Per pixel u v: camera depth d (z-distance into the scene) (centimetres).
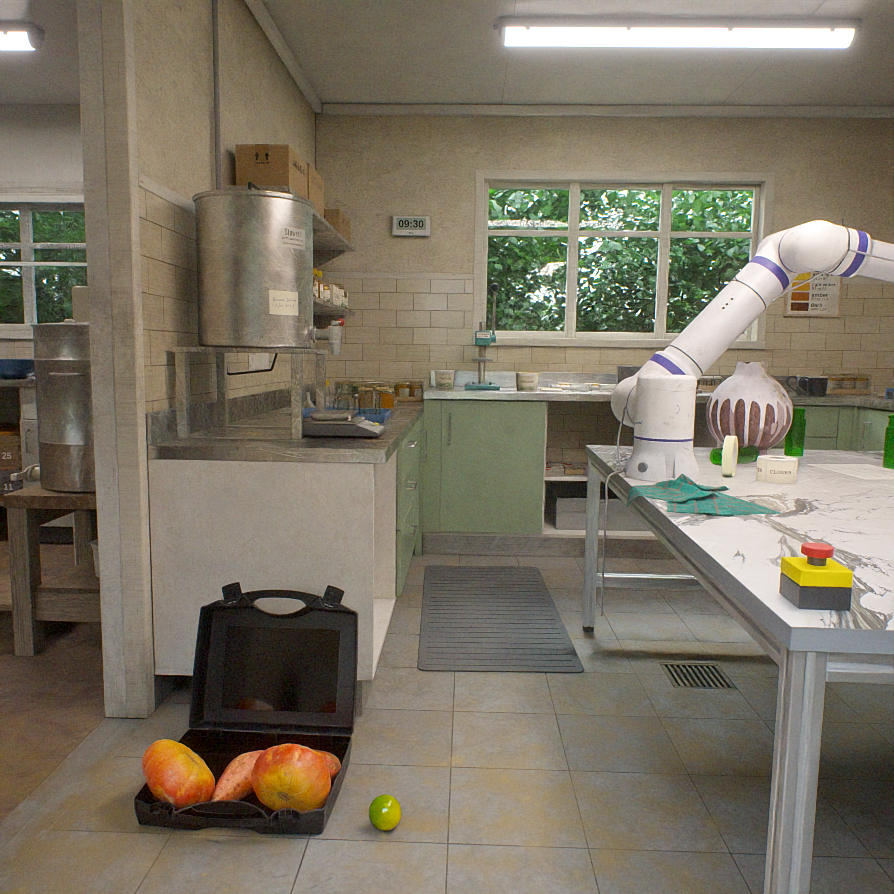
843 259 201.9
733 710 222.9
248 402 300.0
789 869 97.9
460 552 392.7
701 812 172.6
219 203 218.0
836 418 373.4
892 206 424.1
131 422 202.8
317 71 376.0
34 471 270.0
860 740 206.4
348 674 201.2
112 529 206.5
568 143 425.8
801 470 224.9
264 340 222.7
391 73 377.3
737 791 181.2
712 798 178.2
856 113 414.6
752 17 309.7
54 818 167.0
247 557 211.3
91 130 194.2
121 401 202.3
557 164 427.3
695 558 135.1
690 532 142.7
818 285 428.6
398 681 239.4
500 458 381.2
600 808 173.6
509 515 384.5
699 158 424.4
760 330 433.6
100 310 199.6
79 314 308.2
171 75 222.9
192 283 241.5
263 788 163.0
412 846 159.2
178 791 161.5
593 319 544.1
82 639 270.2
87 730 205.7
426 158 429.3
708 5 299.7
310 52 352.4
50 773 184.7
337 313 407.9
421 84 392.0
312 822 161.0
